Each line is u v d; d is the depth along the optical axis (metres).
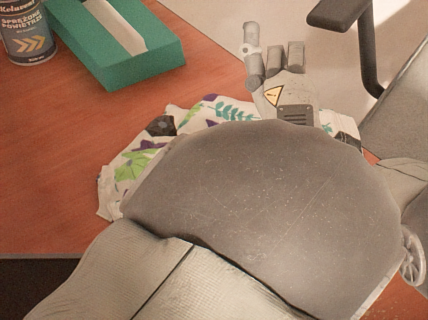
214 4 1.758
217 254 0.374
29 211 1.220
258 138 0.400
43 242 1.181
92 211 1.216
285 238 0.374
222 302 0.364
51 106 1.365
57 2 1.466
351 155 0.409
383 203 0.405
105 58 1.364
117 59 1.361
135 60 1.369
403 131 1.668
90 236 1.186
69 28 1.418
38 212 1.218
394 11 2.072
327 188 0.387
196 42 1.457
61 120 1.343
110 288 0.369
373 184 0.405
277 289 0.376
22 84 1.402
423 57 1.817
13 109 1.363
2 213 1.218
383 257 0.397
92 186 1.248
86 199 1.232
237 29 1.827
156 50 1.378
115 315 0.361
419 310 1.086
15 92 1.390
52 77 1.411
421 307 1.089
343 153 0.407
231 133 0.407
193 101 1.361
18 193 1.243
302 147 0.398
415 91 1.746
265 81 1.095
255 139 0.399
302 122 1.069
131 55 1.366
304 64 1.112
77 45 1.404
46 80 1.407
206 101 1.260
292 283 0.376
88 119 1.342
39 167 1.277
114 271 0.374
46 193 1.242
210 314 0.363
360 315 0.399
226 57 1.428
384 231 0.398
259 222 0.376
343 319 0.397
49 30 1.426
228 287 0.367
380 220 0.398
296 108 1.072
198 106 1.259
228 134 0.406
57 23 1.446
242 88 1.377
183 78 1.398
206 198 0.381
